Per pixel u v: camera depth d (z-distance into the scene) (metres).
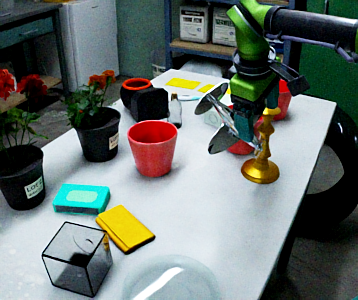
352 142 1.391
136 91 1.000
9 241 0.627
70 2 2.822
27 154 0.722
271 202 0.725
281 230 0.656
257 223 0.674
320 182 2.118
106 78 0.822
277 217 0.686
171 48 2.663
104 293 0.539
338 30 0.380
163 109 1.025
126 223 0.657
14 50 3.072
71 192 0.714
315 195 1.836
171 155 0.786
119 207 0.692
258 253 0.610
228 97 1.031
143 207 0.716
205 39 2.628
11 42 2.366
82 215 0.694
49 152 0.890
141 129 0.819
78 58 2.993
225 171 0.819
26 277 0.558
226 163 0.846
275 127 0.995
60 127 2.725
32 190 0.680
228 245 0.627
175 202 0.728
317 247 1.675
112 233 0.639
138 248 0.622
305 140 0.935
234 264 0.590
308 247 1.678
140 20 3.249
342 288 1.457
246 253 0.610
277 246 0.622
